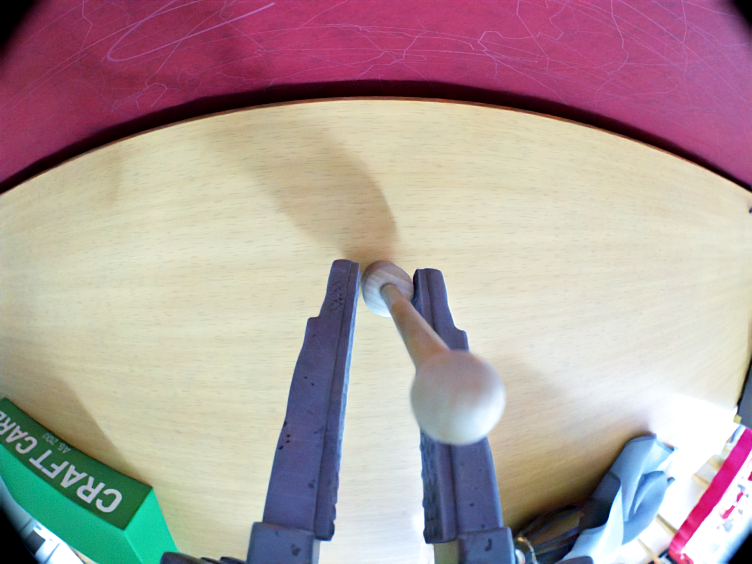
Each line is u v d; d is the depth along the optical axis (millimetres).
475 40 96
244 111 121
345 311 95
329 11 77
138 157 116
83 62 56
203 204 124
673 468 217
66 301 118
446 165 135
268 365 138
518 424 160
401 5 76
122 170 115
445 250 140
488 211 140
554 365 157
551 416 163
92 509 90
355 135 129
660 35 56
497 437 159
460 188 137
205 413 137
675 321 171
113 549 91
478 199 139
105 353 126
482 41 96
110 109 98
